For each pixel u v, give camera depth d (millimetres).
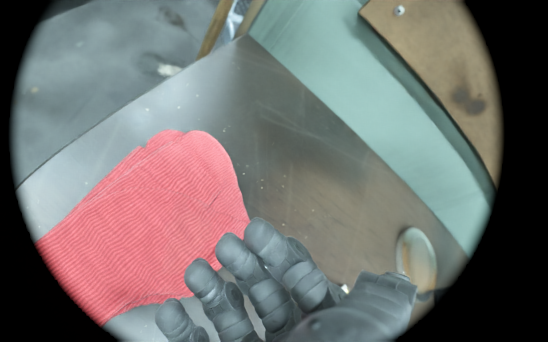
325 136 286
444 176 303
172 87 204
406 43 216
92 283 100
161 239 128
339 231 222
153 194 136
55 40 1007
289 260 83
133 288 111
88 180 136
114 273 109
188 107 203
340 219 231
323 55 286
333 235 216
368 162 309
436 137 276
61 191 124
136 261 117
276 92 279
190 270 89
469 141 254
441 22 186
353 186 267
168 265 124
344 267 204
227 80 245
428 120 269
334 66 288
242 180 195
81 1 1199
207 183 165
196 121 200
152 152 163
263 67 290
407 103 270
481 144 231
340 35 260
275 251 84
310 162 249
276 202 201
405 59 226
